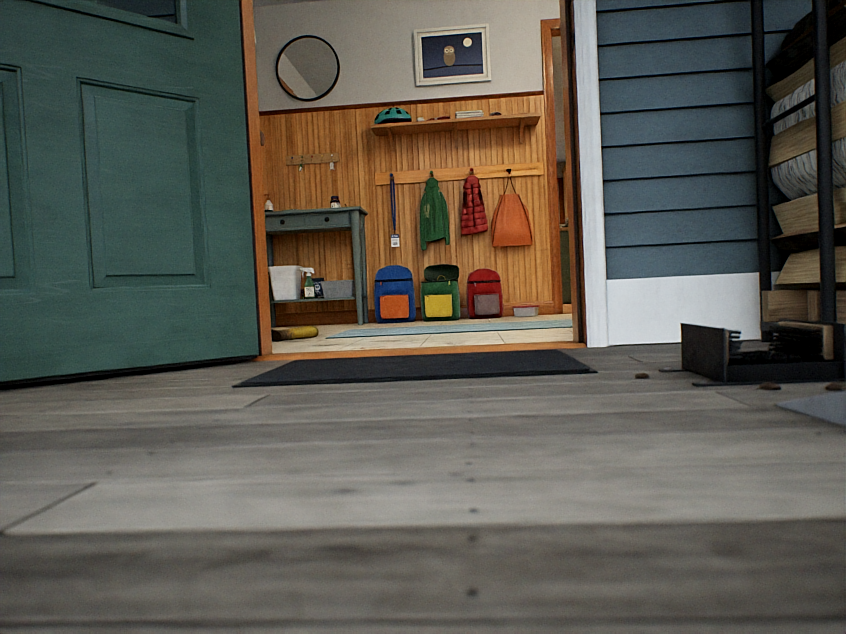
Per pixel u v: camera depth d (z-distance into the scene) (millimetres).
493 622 345
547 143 4393
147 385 1460
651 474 589
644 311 1862
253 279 1906
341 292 4287
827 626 319
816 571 379
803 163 1624
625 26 1841
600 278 1848
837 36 1497
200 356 1796
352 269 4542
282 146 4549
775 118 1658
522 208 4350
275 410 1038
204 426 928
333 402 1090
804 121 1623
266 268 2097
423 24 4448
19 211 1514
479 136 4437
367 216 4518
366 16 4478
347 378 1343
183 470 684
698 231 1844
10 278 1499
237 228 1873
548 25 4364
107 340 1633
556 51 5675
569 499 530
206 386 1391
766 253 1756
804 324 1141
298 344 2604
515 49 4404
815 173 1596
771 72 1817
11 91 1506
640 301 1862
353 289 4333
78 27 1593
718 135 1828
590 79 1831
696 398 963
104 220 1632
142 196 1695
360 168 4510
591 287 1861
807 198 1612
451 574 399
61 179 1565
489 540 451
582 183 1854
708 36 1822
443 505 531
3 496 619
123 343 1659
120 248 1657
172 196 1748
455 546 443
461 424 854
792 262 1760
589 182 1848
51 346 1548
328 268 4555
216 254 1829
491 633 328
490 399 1043
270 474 652
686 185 1846
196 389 1348
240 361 1950
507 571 399
